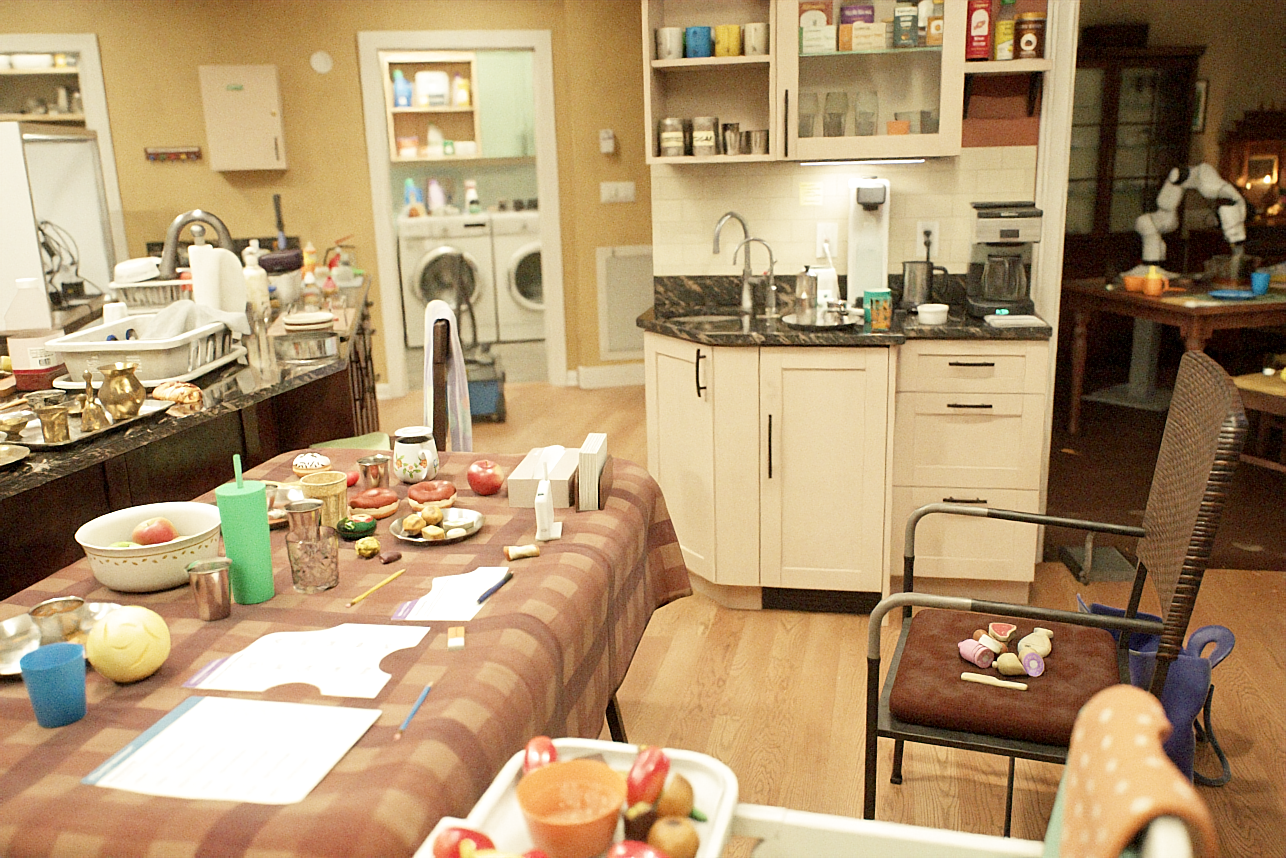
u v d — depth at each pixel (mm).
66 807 1191
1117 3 7117
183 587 1835
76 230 5576
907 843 1148
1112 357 7255
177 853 1119
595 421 5998
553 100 6507
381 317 6626
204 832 1135
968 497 3333
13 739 1362
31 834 1155
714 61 3343
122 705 1440
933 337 3253
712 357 3245
